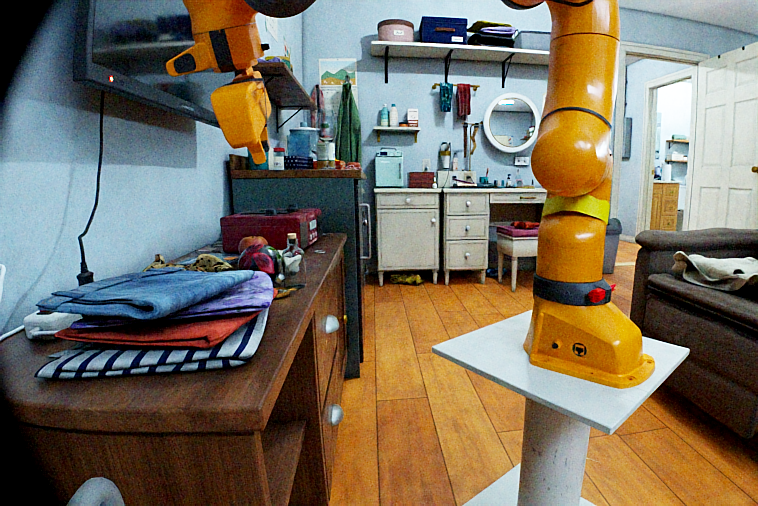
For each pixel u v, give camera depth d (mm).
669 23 3456
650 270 1520
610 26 560
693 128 3745
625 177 5370
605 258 3450
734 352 1062
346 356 1509
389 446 1199
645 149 4899
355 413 1375
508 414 1372
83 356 376
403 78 3206
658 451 1139
